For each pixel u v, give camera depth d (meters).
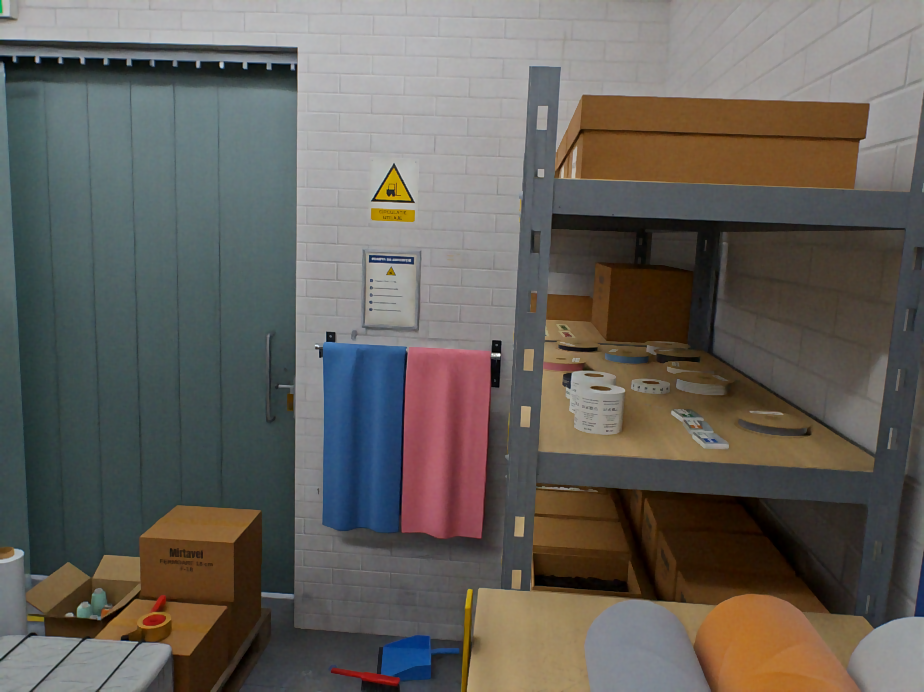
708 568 1.149
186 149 3.223
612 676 0.566
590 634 0.650
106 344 3.385
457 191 2.908
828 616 0.826
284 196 3.223
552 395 1.269
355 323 3.018
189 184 3.245
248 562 2.844
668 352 1.657
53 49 3.026
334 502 2.943
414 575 3.167
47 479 3.509
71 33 2.923
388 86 2.866
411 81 2.857
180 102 3.194
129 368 3.395
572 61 2.803
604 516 1.474
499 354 2.823
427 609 3.187
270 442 3.400
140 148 3.237
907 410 0.897
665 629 0.610
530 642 0.747
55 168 3.278
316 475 3.130
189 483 3.460
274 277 3.281
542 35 2.797
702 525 1.306
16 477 3.519
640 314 1.948
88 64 3.197
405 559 3.159
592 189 0.887
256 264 3.278
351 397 2.859
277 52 2.963
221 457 3.424
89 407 3.438
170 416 3.416
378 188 2.925
